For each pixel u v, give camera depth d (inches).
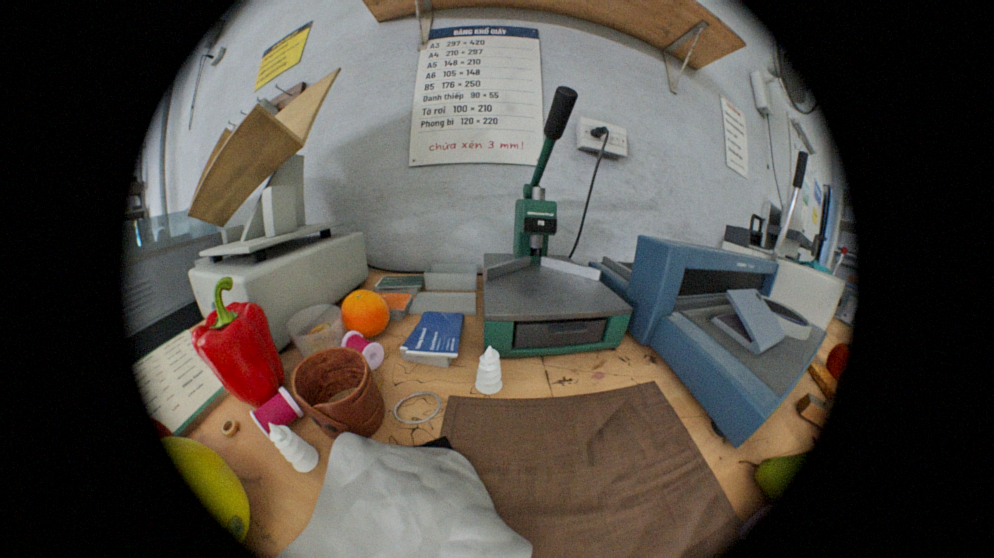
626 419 5.15
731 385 3.22
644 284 8.84
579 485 3.32
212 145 12.10
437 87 14.22
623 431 4.72
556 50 12.58
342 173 16.81
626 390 6.43
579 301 8.99
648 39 9.79
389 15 9.80
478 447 4.81
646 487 2.62
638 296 9.30
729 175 15.00
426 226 18.71
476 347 9.72
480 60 13.22
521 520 2.58
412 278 15.88
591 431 5.03
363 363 5.83
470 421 5.76
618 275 13.68
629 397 6.06
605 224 18.39
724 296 9.40
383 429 4.99
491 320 8.05
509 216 18.40
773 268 7.21
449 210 18.26
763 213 15.54
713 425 3.37
